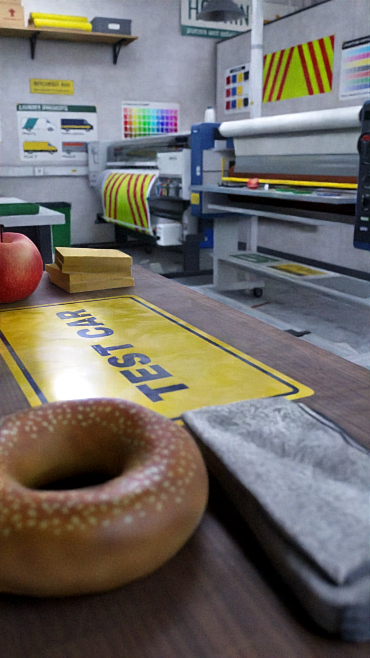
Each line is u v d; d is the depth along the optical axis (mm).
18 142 6292
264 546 193
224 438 245
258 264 3766
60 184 6606
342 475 219
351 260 5232
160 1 6547
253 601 179
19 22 5627
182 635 166
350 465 223
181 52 6809
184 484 193
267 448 240
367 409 319
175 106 6950
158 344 434
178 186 4371
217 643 163
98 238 6967
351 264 5239
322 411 317
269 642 163
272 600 179
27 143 6334
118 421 233
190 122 7086
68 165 6589
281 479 213
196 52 6887
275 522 190
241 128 3586
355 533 180
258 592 183
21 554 165
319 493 202
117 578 172
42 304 558
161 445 208
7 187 6365
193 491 195
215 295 4067
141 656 158
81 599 180
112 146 6606
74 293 605
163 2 6564
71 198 6702
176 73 6850
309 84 5459
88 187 6754
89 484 245
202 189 3772
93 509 173
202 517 222
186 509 188
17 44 6029
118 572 171
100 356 407
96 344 434
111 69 6514
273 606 177
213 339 446
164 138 5060
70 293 605
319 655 158
